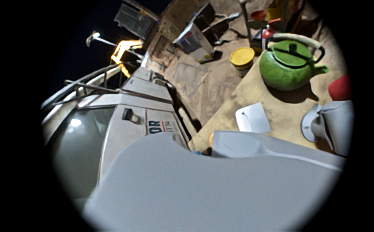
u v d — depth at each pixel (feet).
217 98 3.999
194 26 2.646
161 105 3.480
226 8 3.002
